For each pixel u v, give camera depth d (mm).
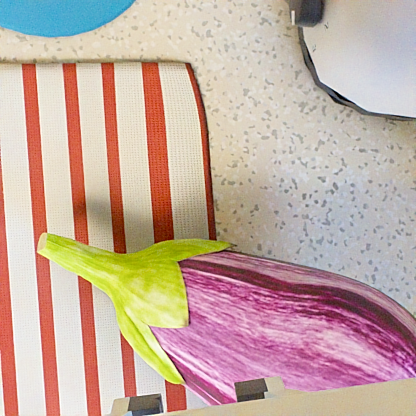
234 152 467
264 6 475
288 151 474
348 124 483
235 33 471
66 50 450
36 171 441
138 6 460
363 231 482
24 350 435
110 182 449
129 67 453
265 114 472
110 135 450
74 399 440
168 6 463
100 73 450
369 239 482
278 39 476
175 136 458
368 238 482
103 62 454
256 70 473
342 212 480
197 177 461
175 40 463
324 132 480
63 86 445
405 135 490
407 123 491
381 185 485
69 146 445
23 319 436
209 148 464
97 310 444
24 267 438
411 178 490
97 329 444
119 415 251
